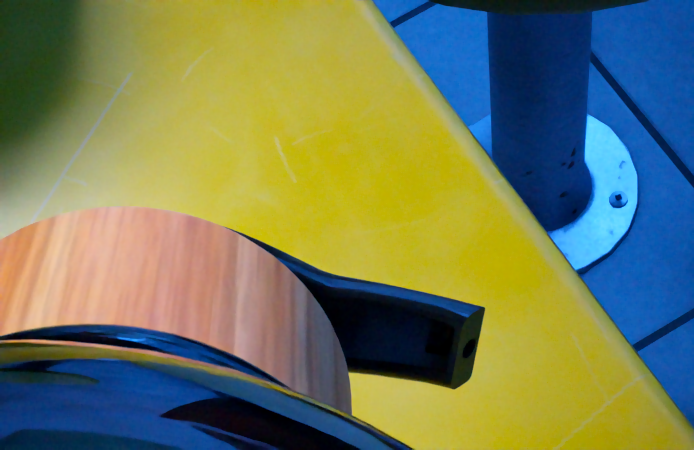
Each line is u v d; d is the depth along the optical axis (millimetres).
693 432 316
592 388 320
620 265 1161
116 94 360
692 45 1235
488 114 1220
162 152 352
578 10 751
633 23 1248
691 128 1204
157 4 369
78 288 127
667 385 1119
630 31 1246
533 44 987
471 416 320
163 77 361
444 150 346
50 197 350
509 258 334
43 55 366
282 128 352
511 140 1090
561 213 1161
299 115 353
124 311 124
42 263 132
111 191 349
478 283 332
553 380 322
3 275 133
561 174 1121
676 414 318
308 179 346
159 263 131
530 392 321
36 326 122
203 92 358
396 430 320
